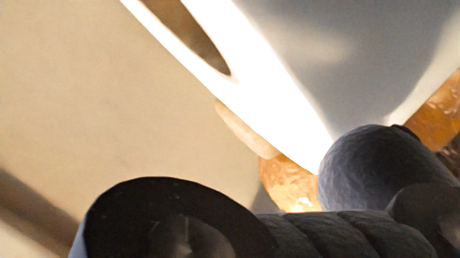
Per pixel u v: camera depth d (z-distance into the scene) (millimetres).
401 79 175
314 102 161
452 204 112
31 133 374
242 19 147
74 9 348
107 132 404
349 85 164
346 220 103
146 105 410
